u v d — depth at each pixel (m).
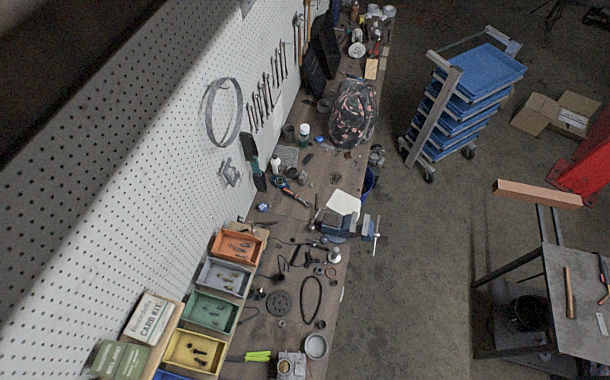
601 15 4.566
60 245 0.592
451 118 2.682
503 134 3.474
